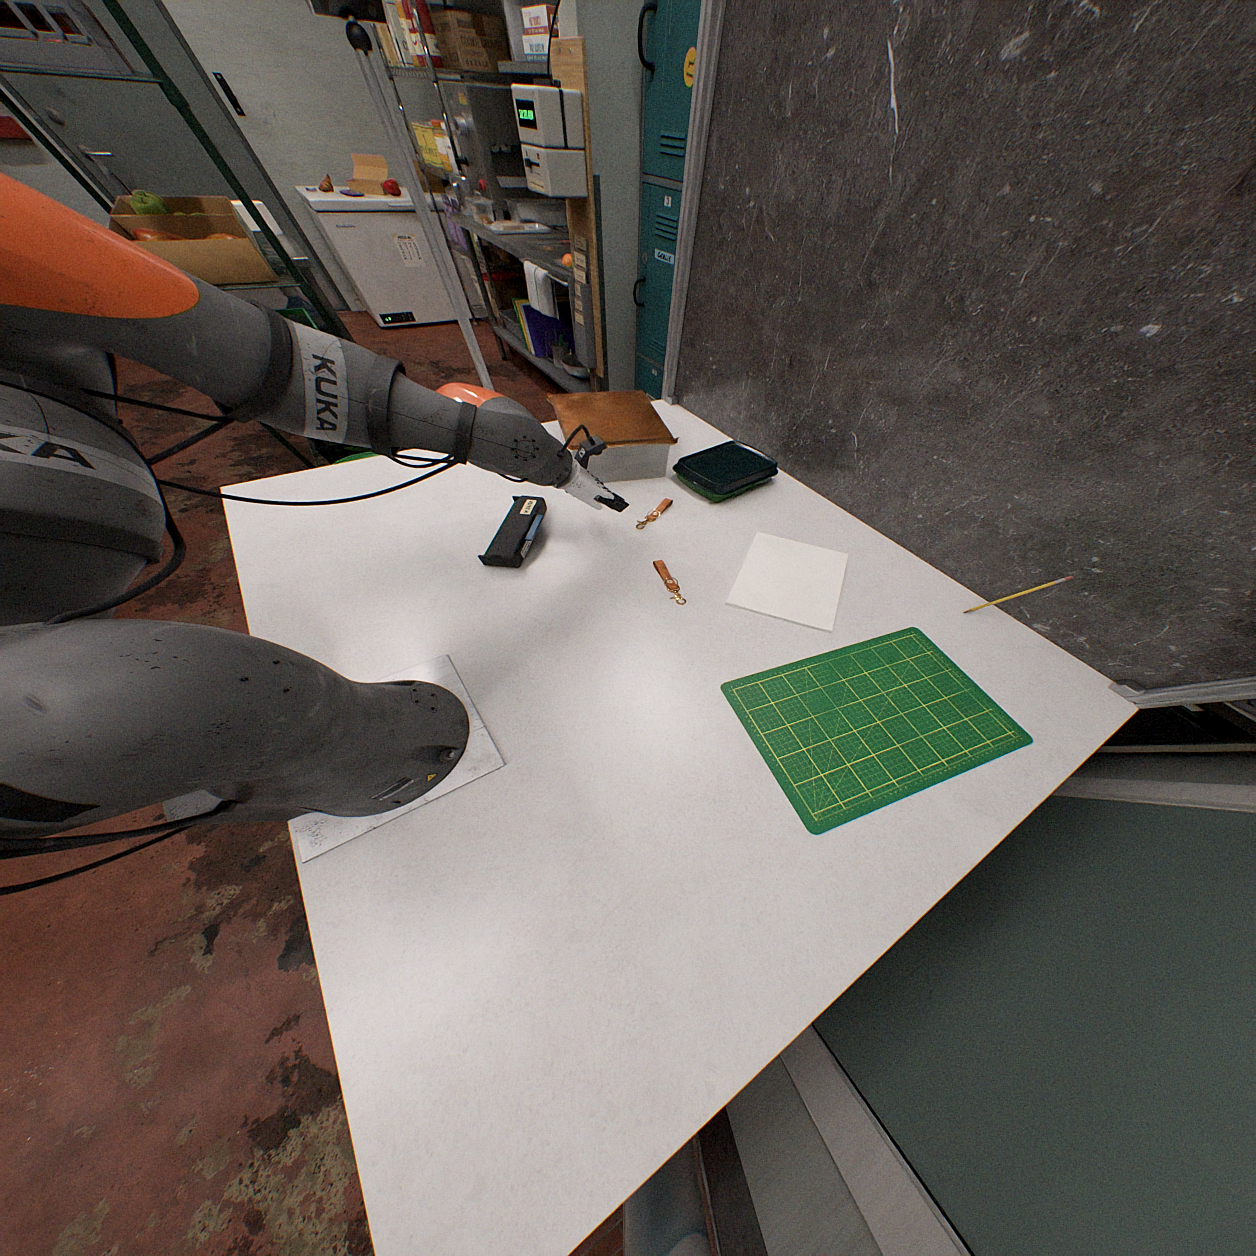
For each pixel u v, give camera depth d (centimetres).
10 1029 79.3
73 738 18.5
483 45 176.7
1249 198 36.8
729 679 65.1
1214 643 56.0
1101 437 53.4
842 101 55.1
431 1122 35.6
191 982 84.8
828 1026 59.3
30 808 18.5
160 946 88.0
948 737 60.7
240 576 72.6
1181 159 38.3
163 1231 66.6
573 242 129.7
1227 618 53.5
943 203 52.9
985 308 55.4
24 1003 81.6
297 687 27.8
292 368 34.1
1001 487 66.1
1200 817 62.6
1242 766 68.3
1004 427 61.2
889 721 61.8
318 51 227.3
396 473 94.4
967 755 59.1
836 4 50.5
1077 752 60.7
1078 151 42.5
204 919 91.2
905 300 62.2
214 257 101.1
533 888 46.5
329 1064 78.9
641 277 137.5
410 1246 31.7
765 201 70.4
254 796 33.5
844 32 51.3
